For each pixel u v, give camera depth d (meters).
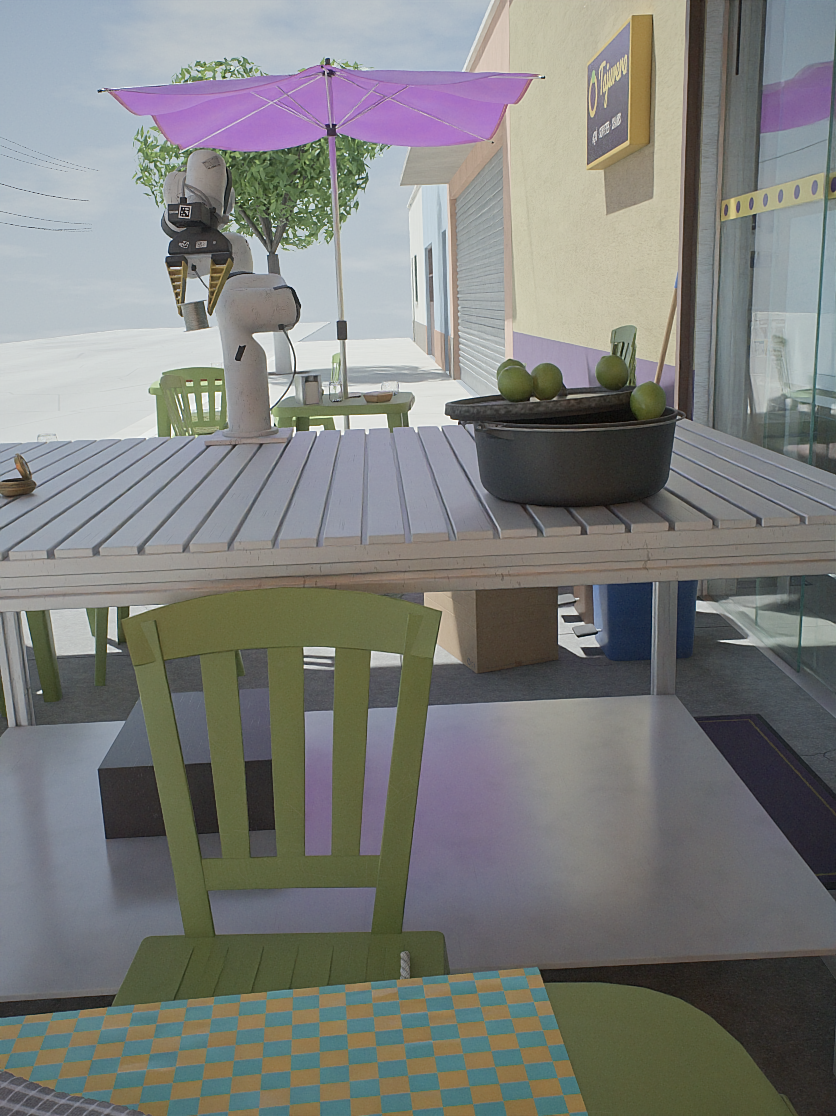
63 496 1.689
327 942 1.281
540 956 1.568
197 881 1.300
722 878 1.756
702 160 3.780
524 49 7.632
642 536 1.340
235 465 1.948
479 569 1.364
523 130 7.837
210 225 2.001
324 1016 0.745
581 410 1.431
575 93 5.902
